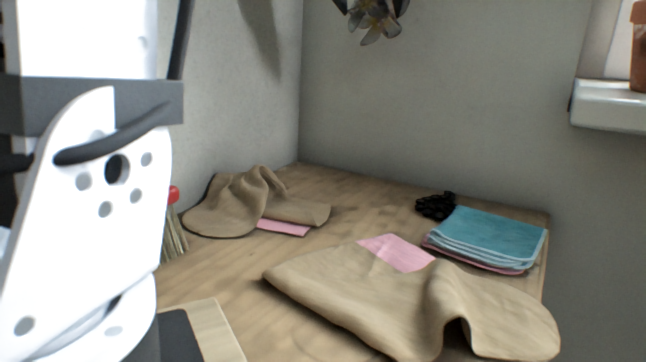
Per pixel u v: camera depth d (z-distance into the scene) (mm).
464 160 561
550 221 507
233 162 551
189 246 409
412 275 363
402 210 511
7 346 121
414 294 339
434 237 413
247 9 516
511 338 296
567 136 495
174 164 464
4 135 128
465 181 567
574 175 502
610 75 560
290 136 660
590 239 511
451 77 541
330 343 290
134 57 154
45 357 135
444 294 304
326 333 300
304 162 688
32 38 119
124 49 149
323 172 635
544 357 284
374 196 551
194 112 474
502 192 547
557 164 507
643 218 479
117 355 144
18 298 122
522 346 290
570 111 415
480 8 505
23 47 117
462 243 402
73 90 129
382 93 592
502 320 315
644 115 375
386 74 582
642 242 485
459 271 365
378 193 562
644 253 487
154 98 156
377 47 579
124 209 154
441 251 410
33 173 122
